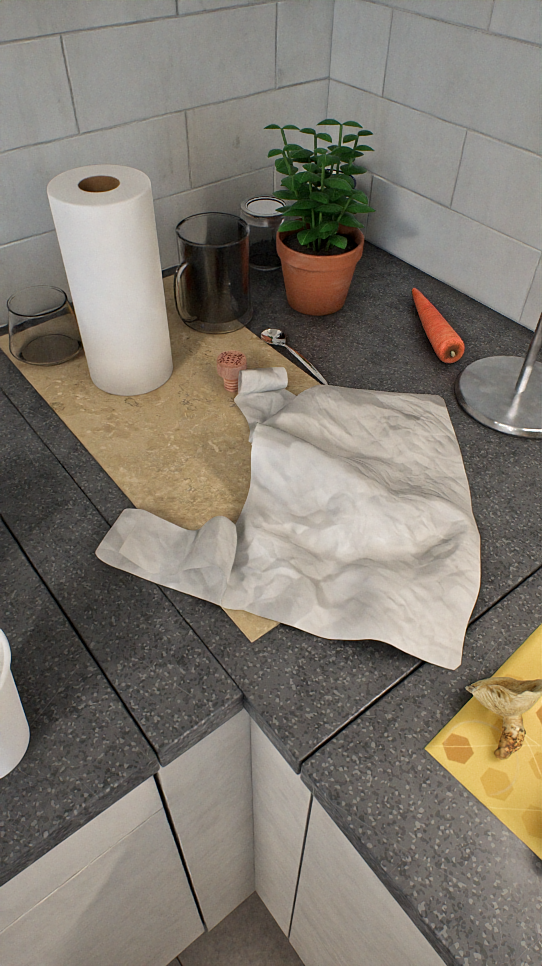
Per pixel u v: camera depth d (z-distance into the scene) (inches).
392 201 38.22
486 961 15.90
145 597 22.91
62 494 26.19
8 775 18.72
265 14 33.30
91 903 25.90
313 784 18.94
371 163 38.19
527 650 21.69
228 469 27.14
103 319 27.32
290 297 35.28
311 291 34.00
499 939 16.21
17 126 29.15
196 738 20.29
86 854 22.66
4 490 26.29
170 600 22.88
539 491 26.69
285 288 35.58
